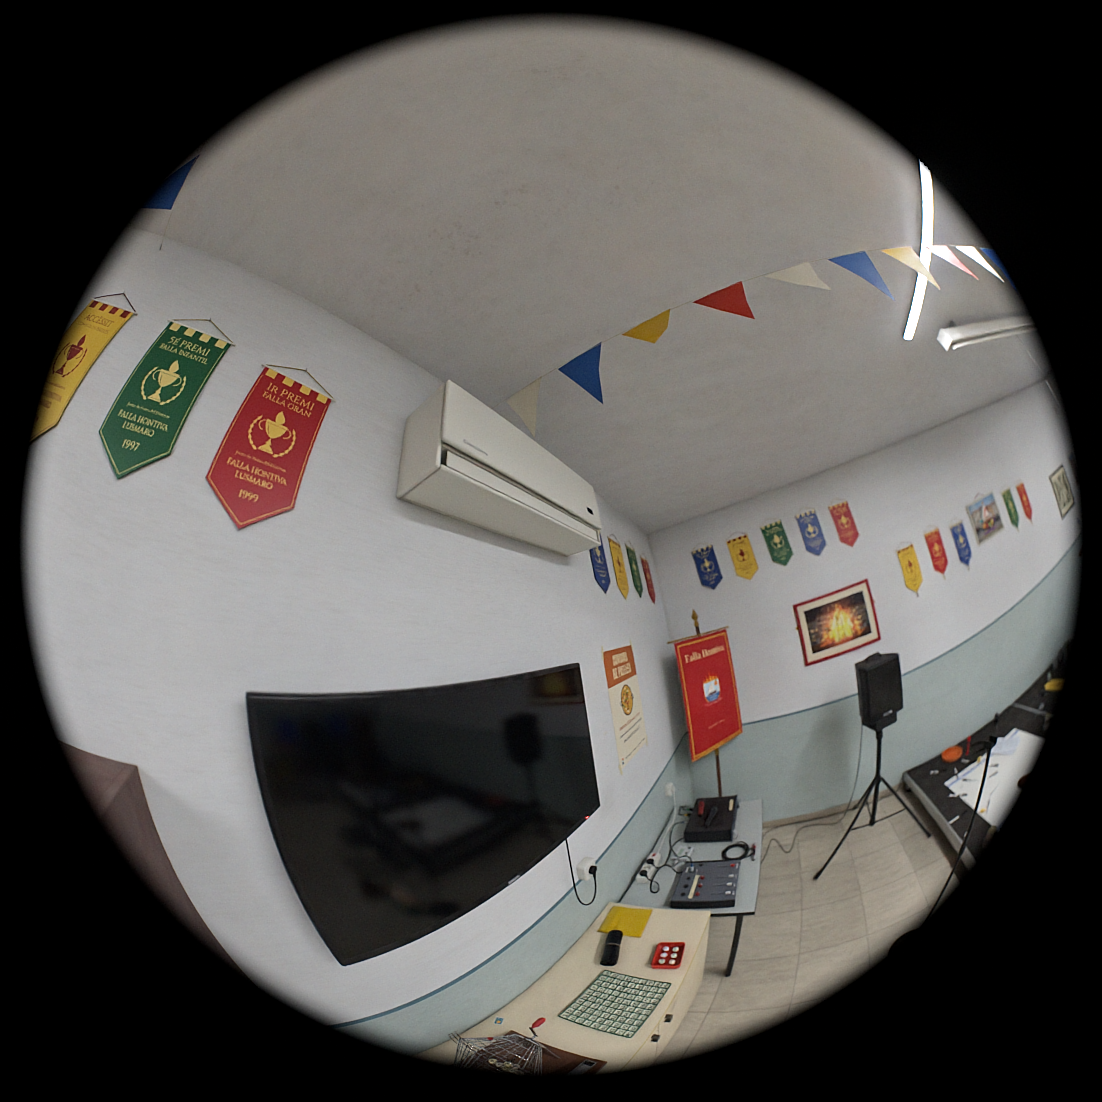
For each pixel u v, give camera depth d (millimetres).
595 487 1917
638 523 2595
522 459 899
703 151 272
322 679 436
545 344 919
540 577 1148
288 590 434
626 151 315
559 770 750
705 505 2413
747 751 1883
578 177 396
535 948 407
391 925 212
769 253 535
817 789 1398
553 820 648
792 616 1975
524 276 672
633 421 1359
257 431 420
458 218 471
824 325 750
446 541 817
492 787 555
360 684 496
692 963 286
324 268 474
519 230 534
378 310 666
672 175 366
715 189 379
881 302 526
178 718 182
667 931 476
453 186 381
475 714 605
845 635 1660
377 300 634
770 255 541
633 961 356
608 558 1807
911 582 1358
